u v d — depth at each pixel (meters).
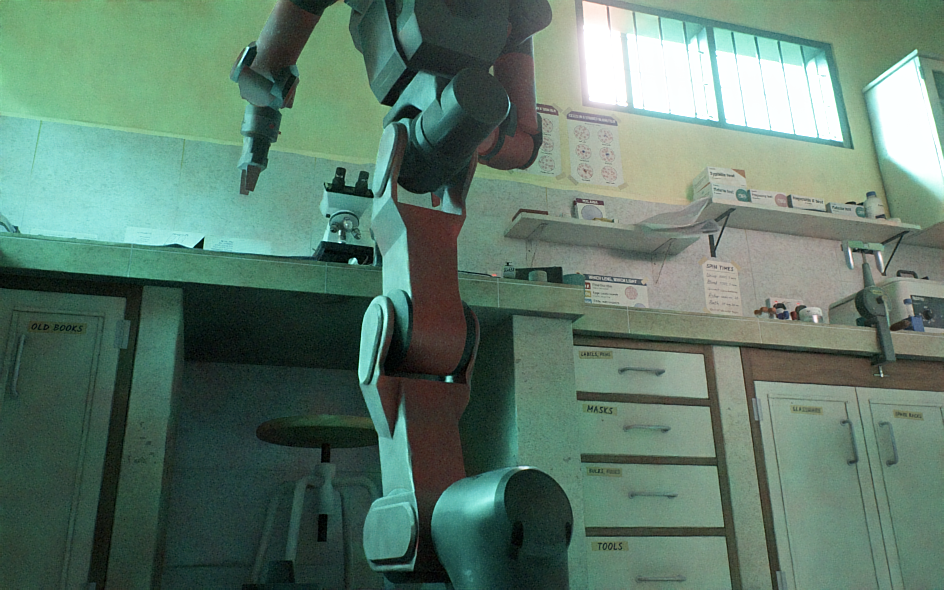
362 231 2.649
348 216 2.239
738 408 2.223
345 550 2.004
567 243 2.860
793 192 3.279
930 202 3.191
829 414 2.306
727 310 2.973
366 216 2.671
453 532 1.113
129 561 1.559
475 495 1.102
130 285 1.734
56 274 1.680
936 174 3.176
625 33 3.507
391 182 1.513
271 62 1.673
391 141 1.515
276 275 1.785
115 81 2.581
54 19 2.590
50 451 1.583
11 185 2.367
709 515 2.089
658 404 2.154
